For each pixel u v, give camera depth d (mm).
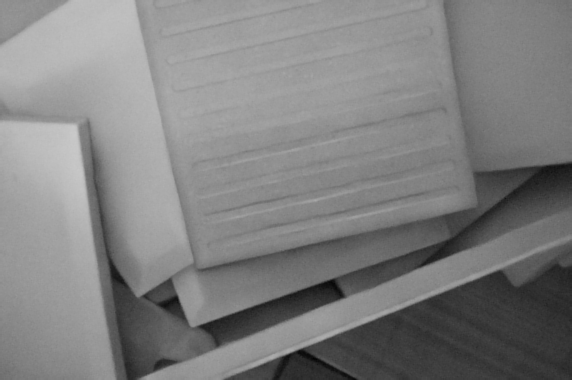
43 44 747
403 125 763
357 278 835
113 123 762
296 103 754
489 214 874
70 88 754
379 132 763
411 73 755
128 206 776
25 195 748
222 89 748
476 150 820
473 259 697
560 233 701
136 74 755
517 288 869
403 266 845
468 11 796
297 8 740
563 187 878
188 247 786
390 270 842
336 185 769
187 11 735
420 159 769
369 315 682
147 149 767
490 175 852
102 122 761
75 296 757
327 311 691
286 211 771
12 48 747
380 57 751
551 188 878
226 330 857
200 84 747
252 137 757
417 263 849
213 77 747
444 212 779
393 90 757
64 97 755
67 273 754
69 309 762
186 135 753
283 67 749
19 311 777
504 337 863
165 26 736
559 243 691
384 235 807
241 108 752
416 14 746
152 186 774
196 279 805
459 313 865
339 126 760
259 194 766
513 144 824
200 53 743
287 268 808
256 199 767
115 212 776
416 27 748
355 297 692
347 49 749
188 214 766
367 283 838
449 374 858
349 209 774
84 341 765
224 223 769
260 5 737
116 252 784
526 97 818
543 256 778
